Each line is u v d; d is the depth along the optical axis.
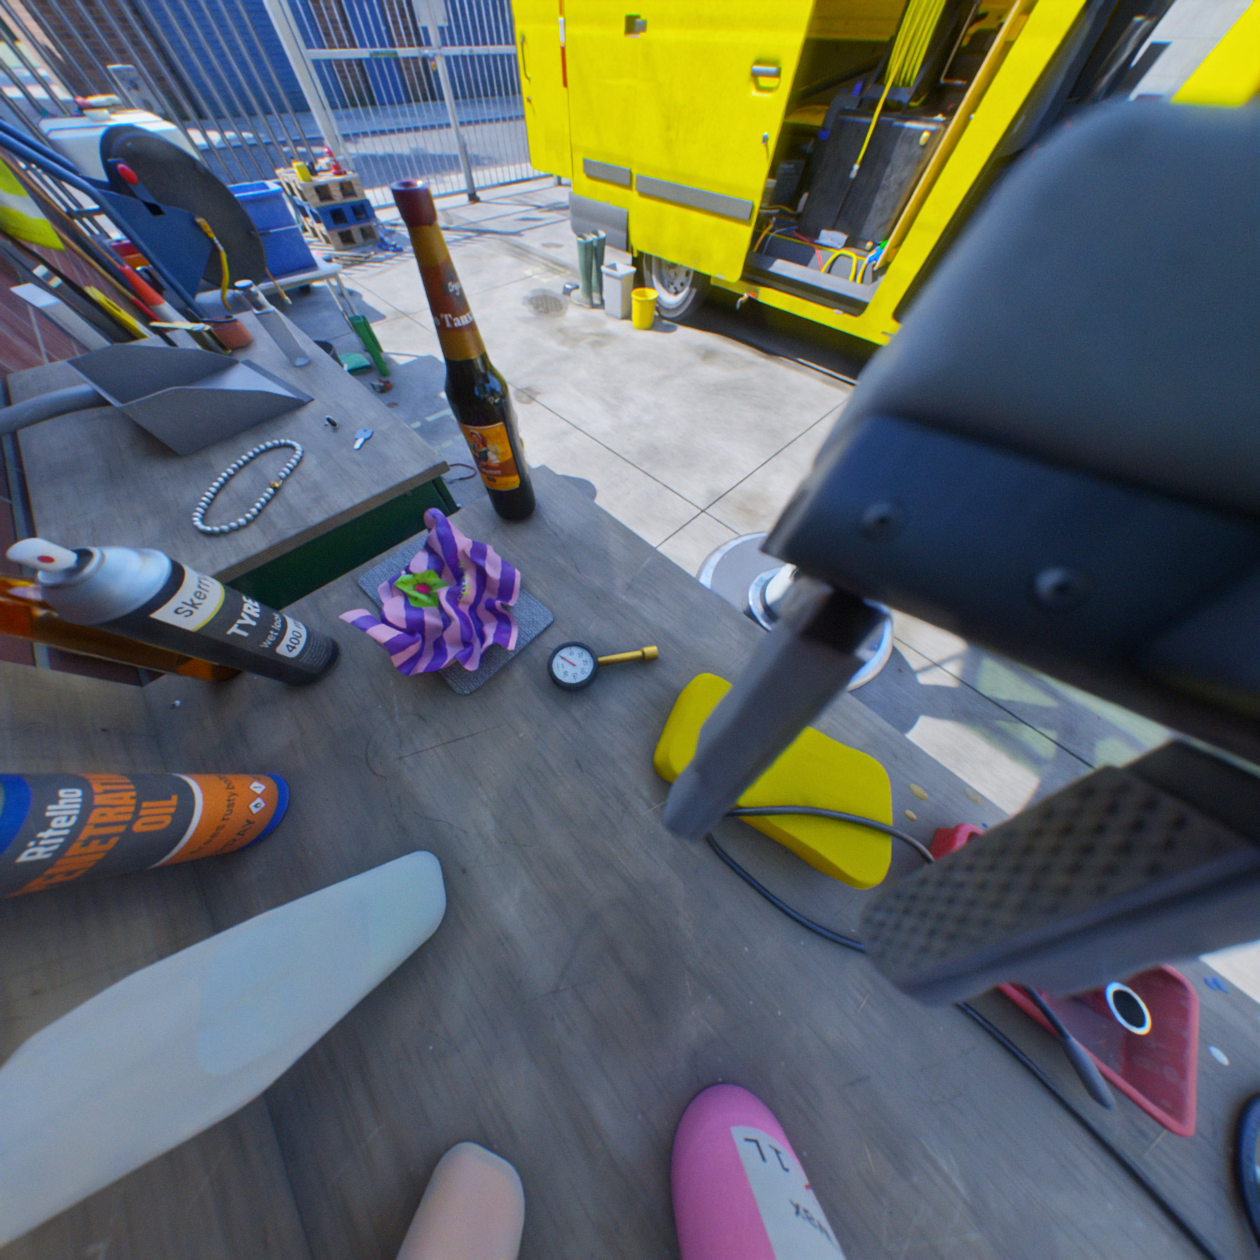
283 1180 0.190
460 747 0.307
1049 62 1.197
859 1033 0.222
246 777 0.264
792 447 1.911
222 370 0.545
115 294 1.952
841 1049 0.219
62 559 0.183
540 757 0.303
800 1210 0.151
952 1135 0.202
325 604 0.380
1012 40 1.222
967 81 1.632
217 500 0.403
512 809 0.283
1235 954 0.881
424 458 0.444
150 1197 0.156
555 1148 0.199
